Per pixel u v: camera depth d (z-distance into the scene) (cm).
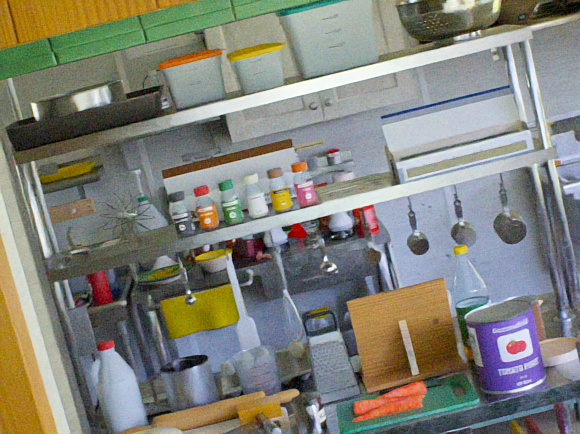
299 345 374.0
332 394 336.0
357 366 359.0
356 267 520.7
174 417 338.7
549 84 575.3
